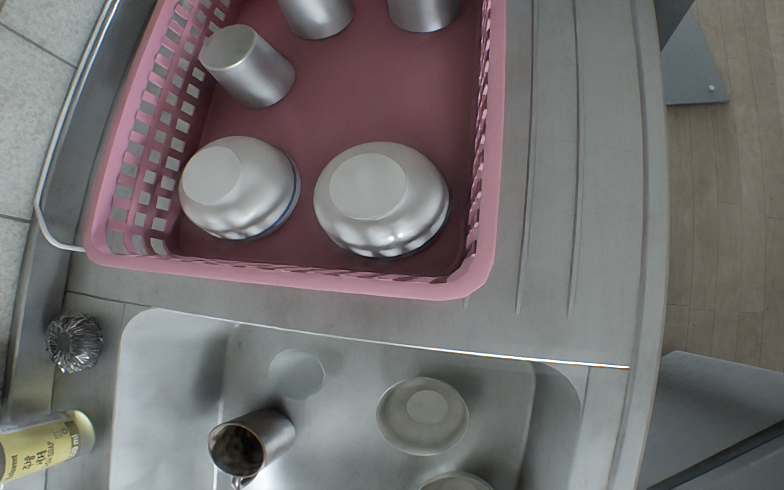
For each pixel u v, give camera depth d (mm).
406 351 540
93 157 442
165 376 467
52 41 369
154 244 409
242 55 335
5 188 352
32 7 341
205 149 343
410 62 384
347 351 554
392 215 310
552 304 330
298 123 395
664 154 327
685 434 584
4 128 341
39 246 387
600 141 342
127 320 403
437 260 350
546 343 326
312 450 541
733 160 1083
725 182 1079
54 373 413
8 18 323
